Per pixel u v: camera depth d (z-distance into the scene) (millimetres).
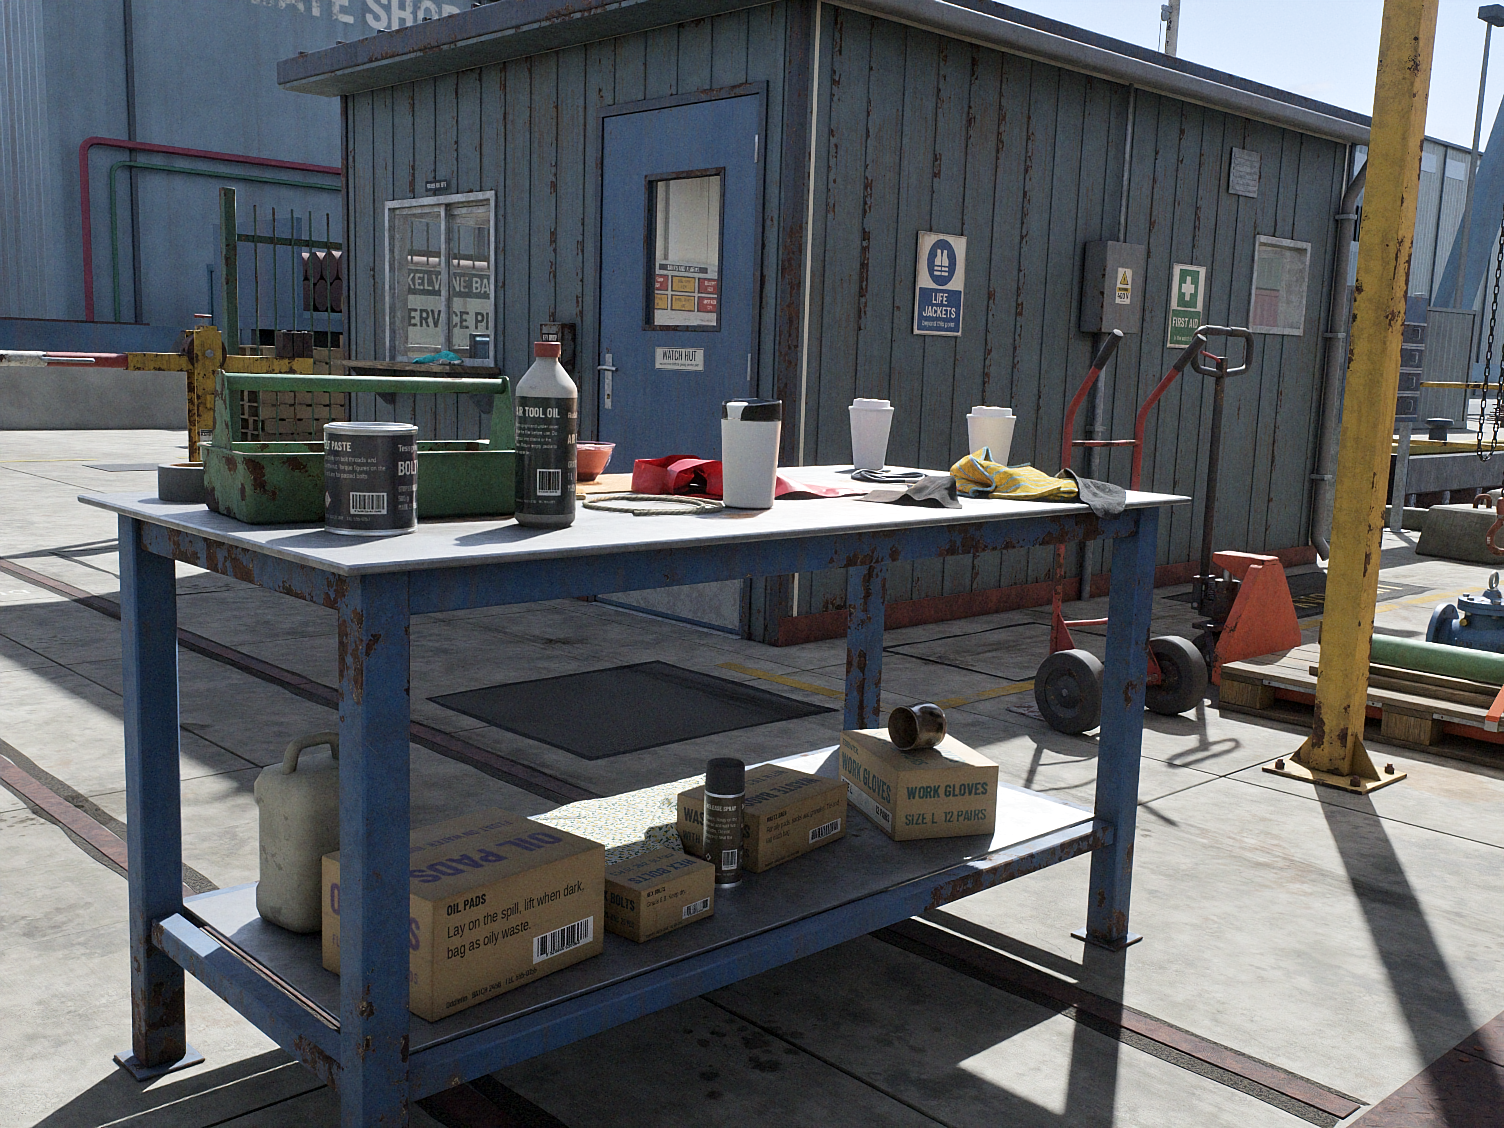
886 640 5674
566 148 6196
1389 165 3712
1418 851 3371
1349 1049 2371
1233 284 7415
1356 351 3808
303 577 1689
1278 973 2657
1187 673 4508
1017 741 4219
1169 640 4558
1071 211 6394
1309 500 8327
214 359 7970
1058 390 6505
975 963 2642
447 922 1814
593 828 2564
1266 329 7697
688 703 4536
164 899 2144
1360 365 3803
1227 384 7521
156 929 2118
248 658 4955
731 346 5531
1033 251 6245
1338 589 3892
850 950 2688
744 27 5339
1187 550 7466
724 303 5541
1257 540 7965
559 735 4109
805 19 5139
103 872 2958
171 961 2164
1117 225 6651
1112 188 6585
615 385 6073
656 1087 2165
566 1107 2100
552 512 1868
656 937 2102
